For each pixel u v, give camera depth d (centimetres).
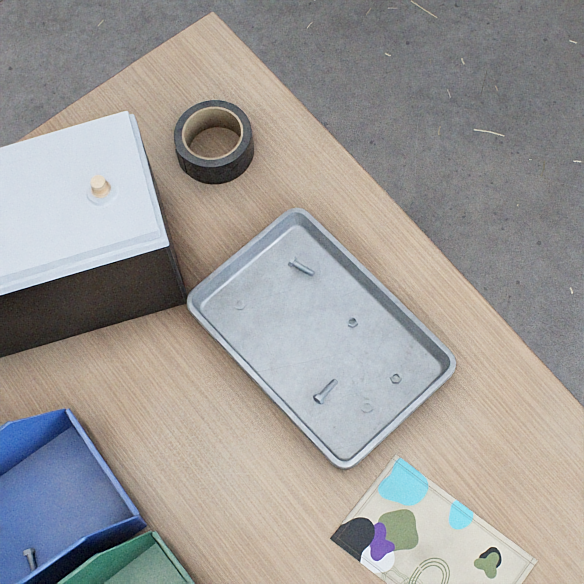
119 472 119.8
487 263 220.7
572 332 214.1
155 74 140.6
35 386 124.1
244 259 127.9
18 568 115.3
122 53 244.3
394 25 245.0
